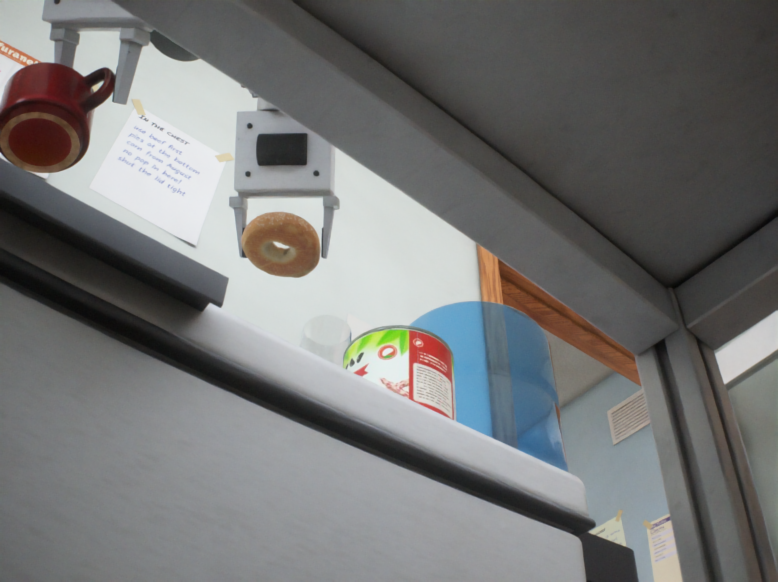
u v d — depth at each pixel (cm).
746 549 36.1
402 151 38.0
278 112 82.4
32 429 35.3
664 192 44.1
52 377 37.7
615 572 94.6
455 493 52.0
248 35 33.5
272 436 45.1
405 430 52.0
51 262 41.2
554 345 291.0
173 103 153.9
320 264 154.3
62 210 39.5
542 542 54.6
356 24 37.1
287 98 35.9
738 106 39.7
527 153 42.5
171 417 41.3
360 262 163.1
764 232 45.1
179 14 32.6
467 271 188.2
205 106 160.3
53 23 63.4
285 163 81.8
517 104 40.3
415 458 51.7
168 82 156.9
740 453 42.4
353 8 36.5
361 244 167.0
